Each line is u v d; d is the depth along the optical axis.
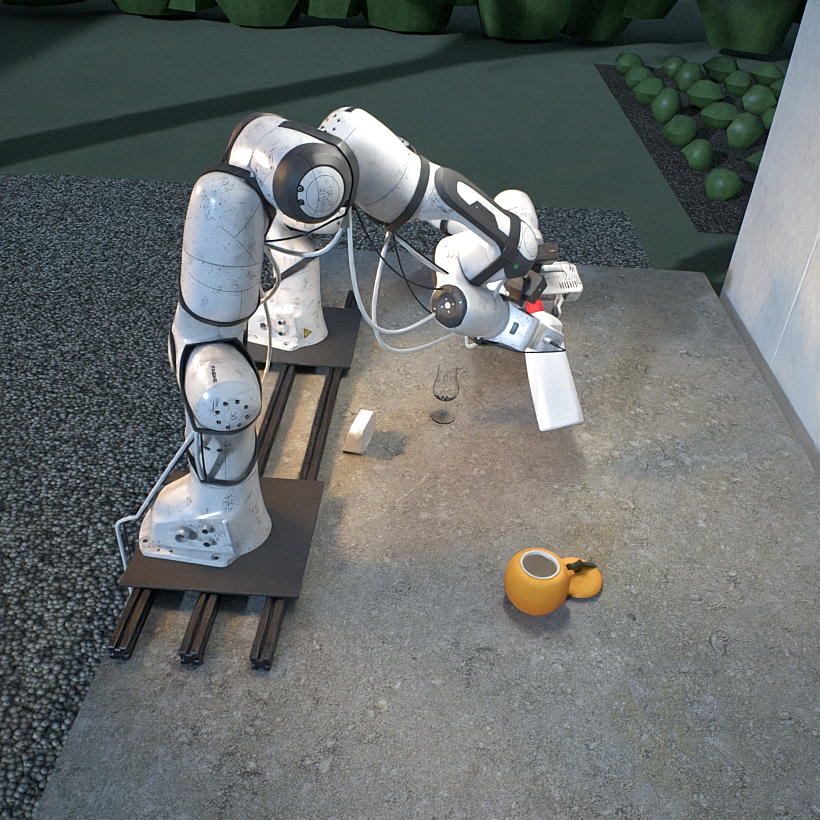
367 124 1.100
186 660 1.220
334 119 1.103
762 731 1.180
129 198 5.028
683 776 1.117
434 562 1.423
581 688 1.226
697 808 1.079
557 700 1.207
